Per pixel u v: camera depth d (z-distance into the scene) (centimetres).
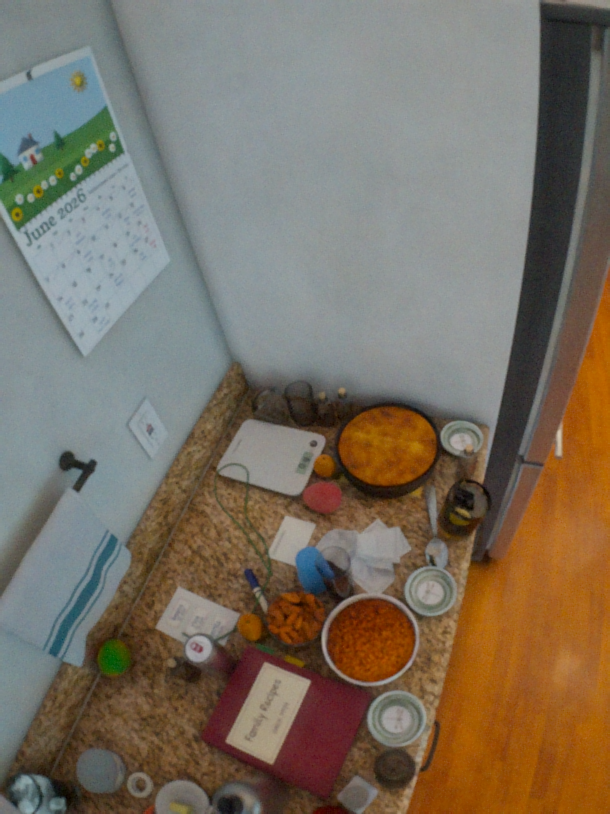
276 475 104.6
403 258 81.8
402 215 75.4
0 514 60.4
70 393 71.7
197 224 91.5
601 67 49.3
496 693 136.1
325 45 57.9
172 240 90.4
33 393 64.6
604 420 202.0
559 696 129.4
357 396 114.5
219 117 72.1
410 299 87.9
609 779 104.0
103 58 62.6
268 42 59.8
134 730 71.6
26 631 57.2
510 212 67.8
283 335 107.6
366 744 65.5
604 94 51.5
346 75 60.5
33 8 47.5
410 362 100.1
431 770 122.8
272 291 98.6
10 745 59.7
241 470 107.2
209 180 82.6
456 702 137.2
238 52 62.2
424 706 68.1
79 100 60.0
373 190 73.8
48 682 69.5
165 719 72.7
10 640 62.0
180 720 72.4
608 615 143.7
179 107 72.5
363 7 51.9
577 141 58.4
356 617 75.5
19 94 50.2
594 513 172.8
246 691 72.7
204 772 65.3
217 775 64.8
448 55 53.4
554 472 190.1
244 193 82.5
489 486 130.4
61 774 65.6
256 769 64.9
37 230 59.1
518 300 79.1
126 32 63.4
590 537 166.4
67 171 61.7
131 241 77.9
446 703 137.7
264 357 115.7
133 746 69.4
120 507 86.7
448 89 57.2
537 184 66.2
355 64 58.8
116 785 62.5
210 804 61.1
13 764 59.1
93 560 70.3
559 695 129.7
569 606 150.4
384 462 97.7
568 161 61.3
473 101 57.2
